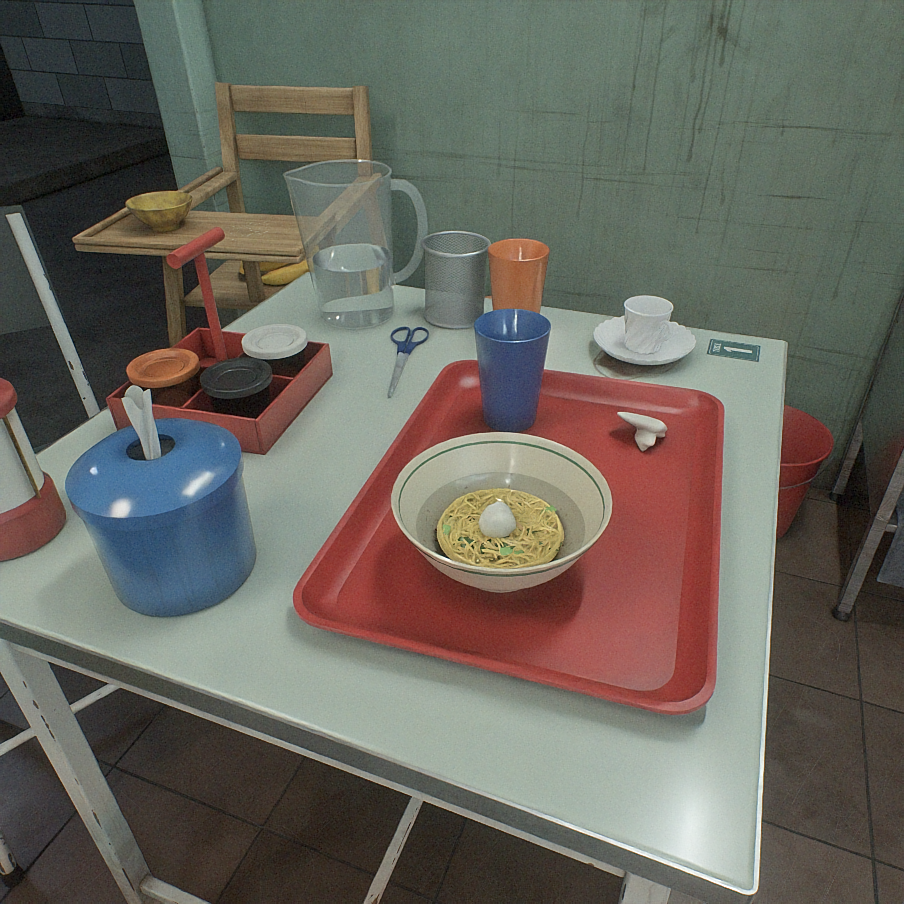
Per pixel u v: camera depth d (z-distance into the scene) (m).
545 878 1.124
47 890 1.124
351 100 1.653
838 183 1.509
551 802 0.444
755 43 1.434
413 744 0.476
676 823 0.433
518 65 1.609
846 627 1.517
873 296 1.599
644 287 1.770
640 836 0.427
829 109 1.448
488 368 0.724
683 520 0.649
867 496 1.852
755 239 1.622
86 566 0.615
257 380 0.737
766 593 0.582
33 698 0.731
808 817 1.198
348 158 1.709
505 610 0.565
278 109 1.690
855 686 1.400
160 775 1.269
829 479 1.865
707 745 0.474
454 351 0.923
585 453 0.734
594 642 0.539
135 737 1.329
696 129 1.549
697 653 0.517
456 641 0.541
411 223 1.905
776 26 1.409
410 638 0.542
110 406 0.762
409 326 0.983
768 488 0.689
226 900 1.106
